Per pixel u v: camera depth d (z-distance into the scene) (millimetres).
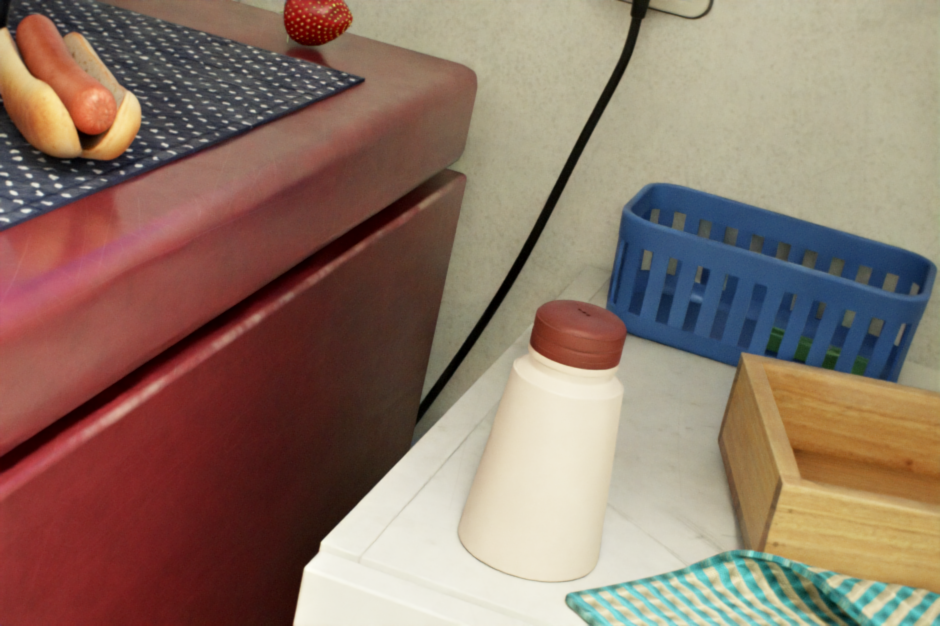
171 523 793
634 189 1129
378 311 1005
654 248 1018
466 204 1168
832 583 744
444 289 1191
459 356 1170
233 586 903
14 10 959
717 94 1096
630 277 1031
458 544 764
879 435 898
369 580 725
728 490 870
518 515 739
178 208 724
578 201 1143
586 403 725
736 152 1102
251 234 781
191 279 731
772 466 780
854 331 996
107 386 688
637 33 1071
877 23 1054
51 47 767
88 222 687
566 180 1107
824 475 878
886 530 760
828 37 1065
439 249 1092
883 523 759
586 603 730
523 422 732
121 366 690
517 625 715
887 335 993
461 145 1069
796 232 1085
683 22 1090
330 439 990
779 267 997
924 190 1073
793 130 1087
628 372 989
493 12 1126
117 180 735
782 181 1098
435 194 1054
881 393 890
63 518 681
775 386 891
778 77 1081
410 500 794
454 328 1196
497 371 952
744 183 1106
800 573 747
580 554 749
